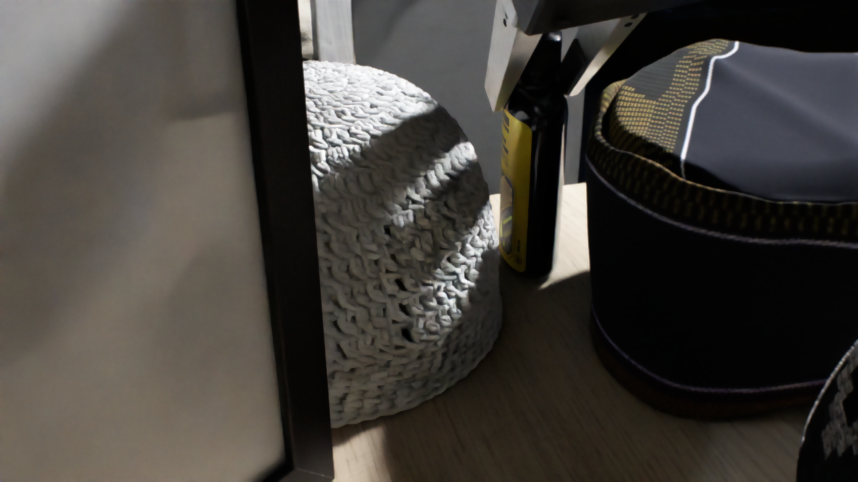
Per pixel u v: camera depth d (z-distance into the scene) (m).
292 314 0.319
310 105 0.399
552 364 0.432
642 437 0.388
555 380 0.422
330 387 0.389
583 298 0.480
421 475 0.371
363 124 0.393
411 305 0.389
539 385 0.419
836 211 0.346
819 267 0.356
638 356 0.403
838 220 0.346
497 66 0.434
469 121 1.217
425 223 0.388
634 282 0.394
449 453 0.382
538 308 0.473
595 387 0.417
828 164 0.361
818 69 0.443
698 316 0.377
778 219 0.347
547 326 0.459
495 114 1.221
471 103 1.206
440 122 0.419
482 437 0.390
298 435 0.342
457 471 0.373
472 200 0.413
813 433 0.242
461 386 0.420
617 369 0.418
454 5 1.139
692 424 0.395
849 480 0.219
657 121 0.404
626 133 0.397
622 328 0.408
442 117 0.425
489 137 1.235
